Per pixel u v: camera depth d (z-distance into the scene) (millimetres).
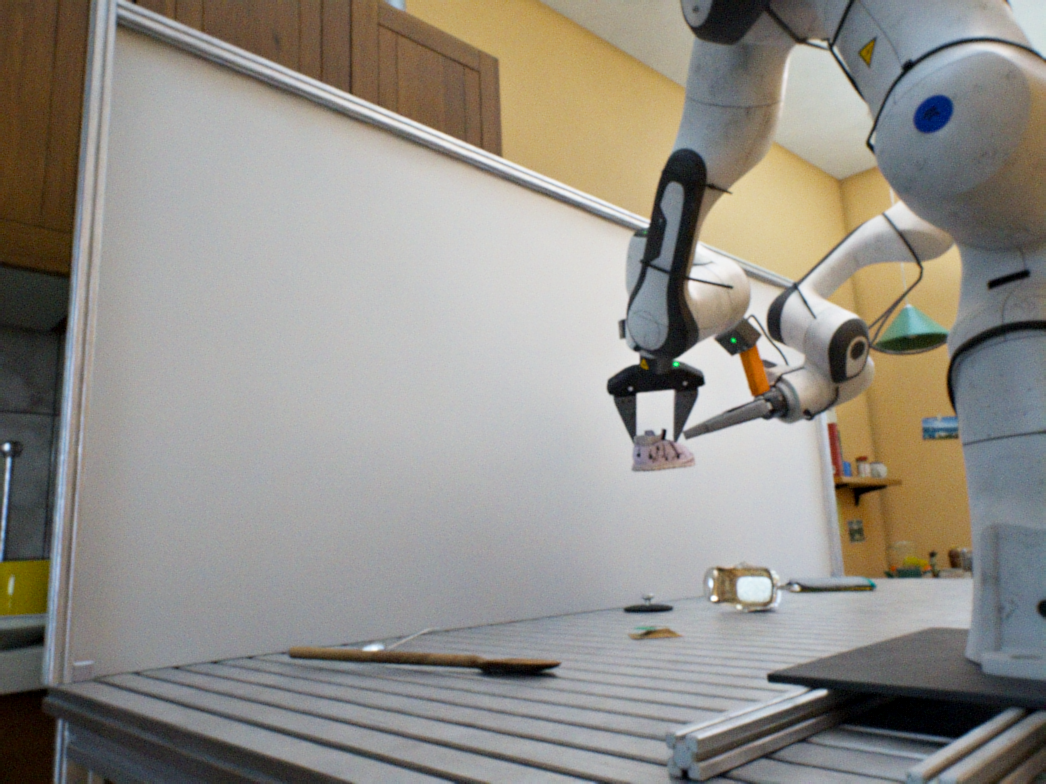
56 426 1404
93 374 846
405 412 1126
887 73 573
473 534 1176
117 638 819
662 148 2911
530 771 400
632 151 2777
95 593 812
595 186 2598
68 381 821
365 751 458
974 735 353
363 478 1059
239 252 988
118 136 907
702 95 872
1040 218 520
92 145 866
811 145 3601
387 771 411
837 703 479
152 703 639
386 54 1635
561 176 2488
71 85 1200
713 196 900
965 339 534
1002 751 330
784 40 770
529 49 2489
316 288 1058
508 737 473
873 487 3419
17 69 1152
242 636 910
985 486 516
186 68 980
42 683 770
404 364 1139
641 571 1436
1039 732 368
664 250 934
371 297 1118
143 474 864
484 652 875
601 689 616
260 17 1446
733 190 3216
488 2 2395
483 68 1824
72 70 1204
